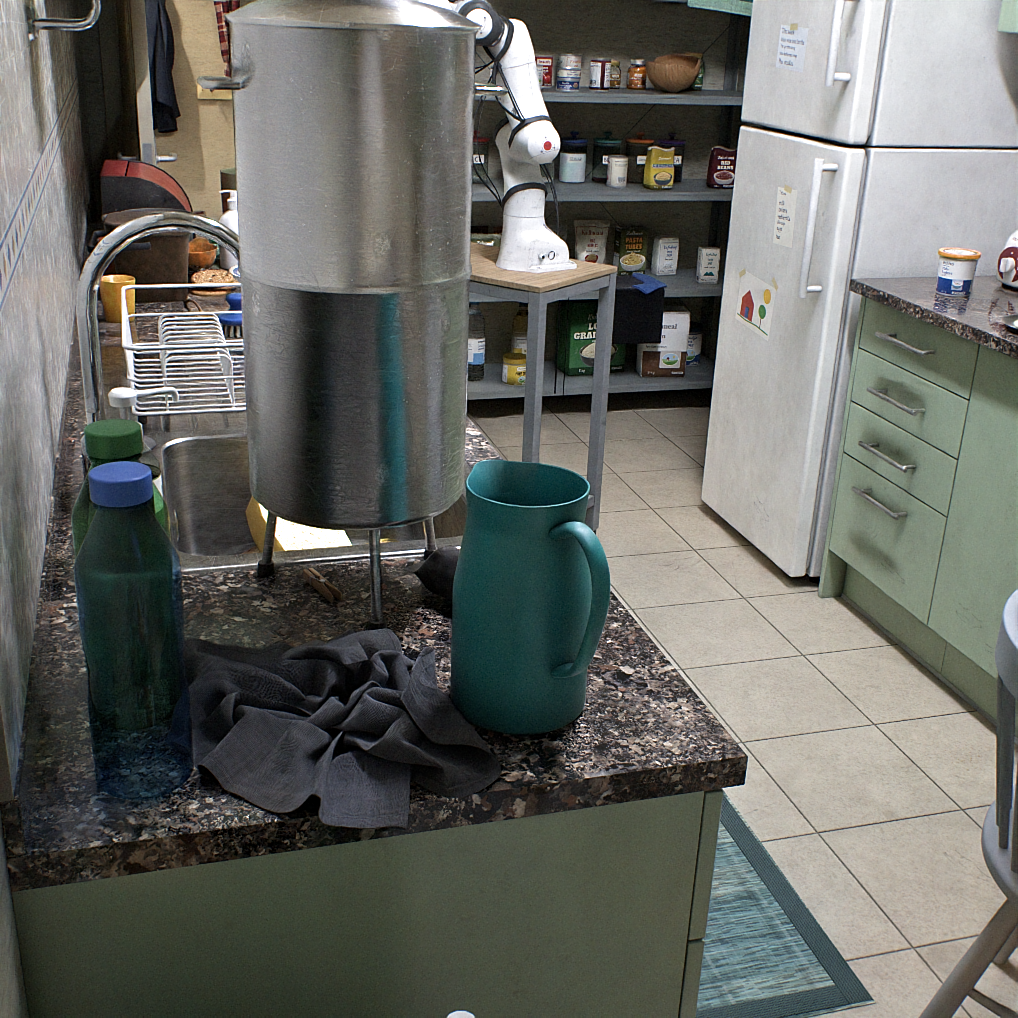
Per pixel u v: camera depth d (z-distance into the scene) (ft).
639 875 3.579
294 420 3.856
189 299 8.230
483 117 15.317
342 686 3.647
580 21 15.214
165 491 5.200
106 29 13.744
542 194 10.854
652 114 15.910
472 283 10.777
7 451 3.350
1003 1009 5.633
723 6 14.316
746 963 6.828
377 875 3.314
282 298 3.725
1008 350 8.317
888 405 9.939
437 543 4.804
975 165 10.194
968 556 9.098
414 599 4.364
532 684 3.496
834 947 6.966
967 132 10.059
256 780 3.307
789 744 8.920
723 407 12.285
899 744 8.978
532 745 3.531
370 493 3.920
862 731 9.122
